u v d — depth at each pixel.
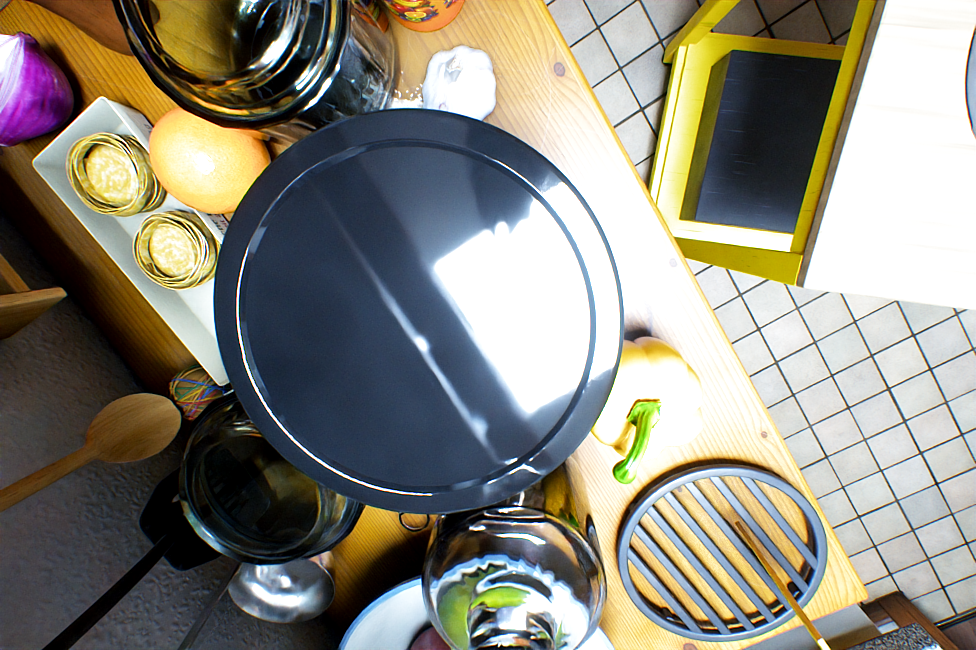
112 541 0.357
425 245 0.225
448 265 0.226
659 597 0.454
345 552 0.468
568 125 0.365
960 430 1.261
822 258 0.443
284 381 0.246
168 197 0.400
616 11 1.099
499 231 0.221
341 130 0.213
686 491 0.427
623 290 0.390
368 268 0.229
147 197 0.379
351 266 0.230
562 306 0.227
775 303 1.221
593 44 1.117
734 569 0.422
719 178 0.931
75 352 0.409
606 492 0.433
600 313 0.223
